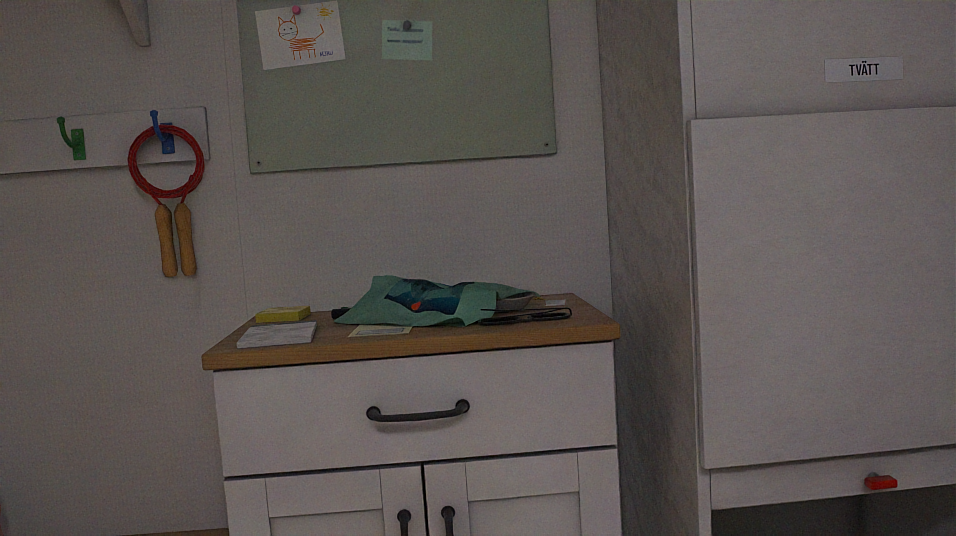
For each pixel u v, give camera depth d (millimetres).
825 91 1120
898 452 1175
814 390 1136
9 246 1546
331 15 1535
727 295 1116
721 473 1159
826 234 1118
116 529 1608
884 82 1125
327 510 1244
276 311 1493
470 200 1598
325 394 1228
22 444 1581
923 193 1122
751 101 1115
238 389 1219
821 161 1108
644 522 1485
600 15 1546
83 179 1545
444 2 1547
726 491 1162
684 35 1100
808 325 1127
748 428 1135
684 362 1182
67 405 1581
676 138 1145
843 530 1697
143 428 1594
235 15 1537
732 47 1106
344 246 1590
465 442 1249
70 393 1579
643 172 1329
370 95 1554
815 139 1105
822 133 1105
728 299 1116
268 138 1548
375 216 1588
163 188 1557
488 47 1560
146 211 1558
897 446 1152
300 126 1550
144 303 1573
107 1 1519
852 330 1132
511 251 1612
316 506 1242
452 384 1239
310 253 1586
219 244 1573
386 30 1545
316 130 1553
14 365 1567
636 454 1512
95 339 1573
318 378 1225
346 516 1255
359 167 1578
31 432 1580
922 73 1127
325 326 1393
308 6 1531
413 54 1552
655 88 1227
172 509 1612
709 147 1096
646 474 1447
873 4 1114
